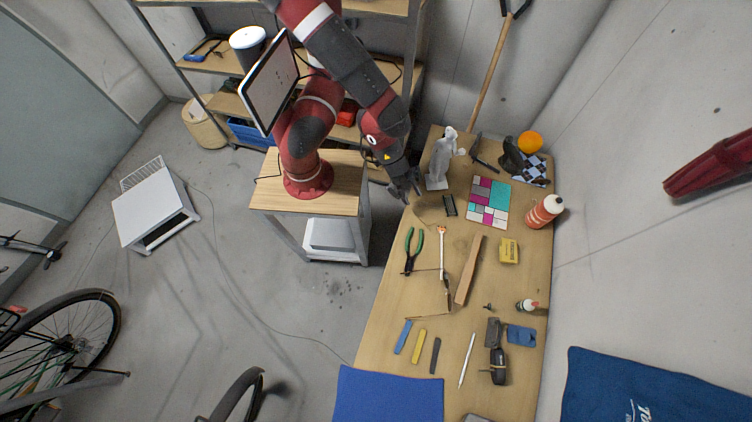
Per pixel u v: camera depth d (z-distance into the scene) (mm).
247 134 1972
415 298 850
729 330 317
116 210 1714
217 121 2054
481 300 842
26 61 1421
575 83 1049
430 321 816
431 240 941
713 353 326
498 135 1684
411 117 1698
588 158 838
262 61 560
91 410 1328
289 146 763
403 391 722
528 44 1124
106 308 1620
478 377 737
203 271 1760
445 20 1163
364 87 537
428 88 1549
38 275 1722
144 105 2338
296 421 1355
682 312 386
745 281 315
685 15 513
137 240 1651
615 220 634
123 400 1361
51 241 1819
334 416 691
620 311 529
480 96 1312
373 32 1335
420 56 1366
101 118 1957
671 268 432
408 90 1135
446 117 1703
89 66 1758
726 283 335
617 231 616
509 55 1205
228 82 1817
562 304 762
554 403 629
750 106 360
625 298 526
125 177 2150
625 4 751
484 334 794
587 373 516
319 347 1545
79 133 1820
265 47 572
